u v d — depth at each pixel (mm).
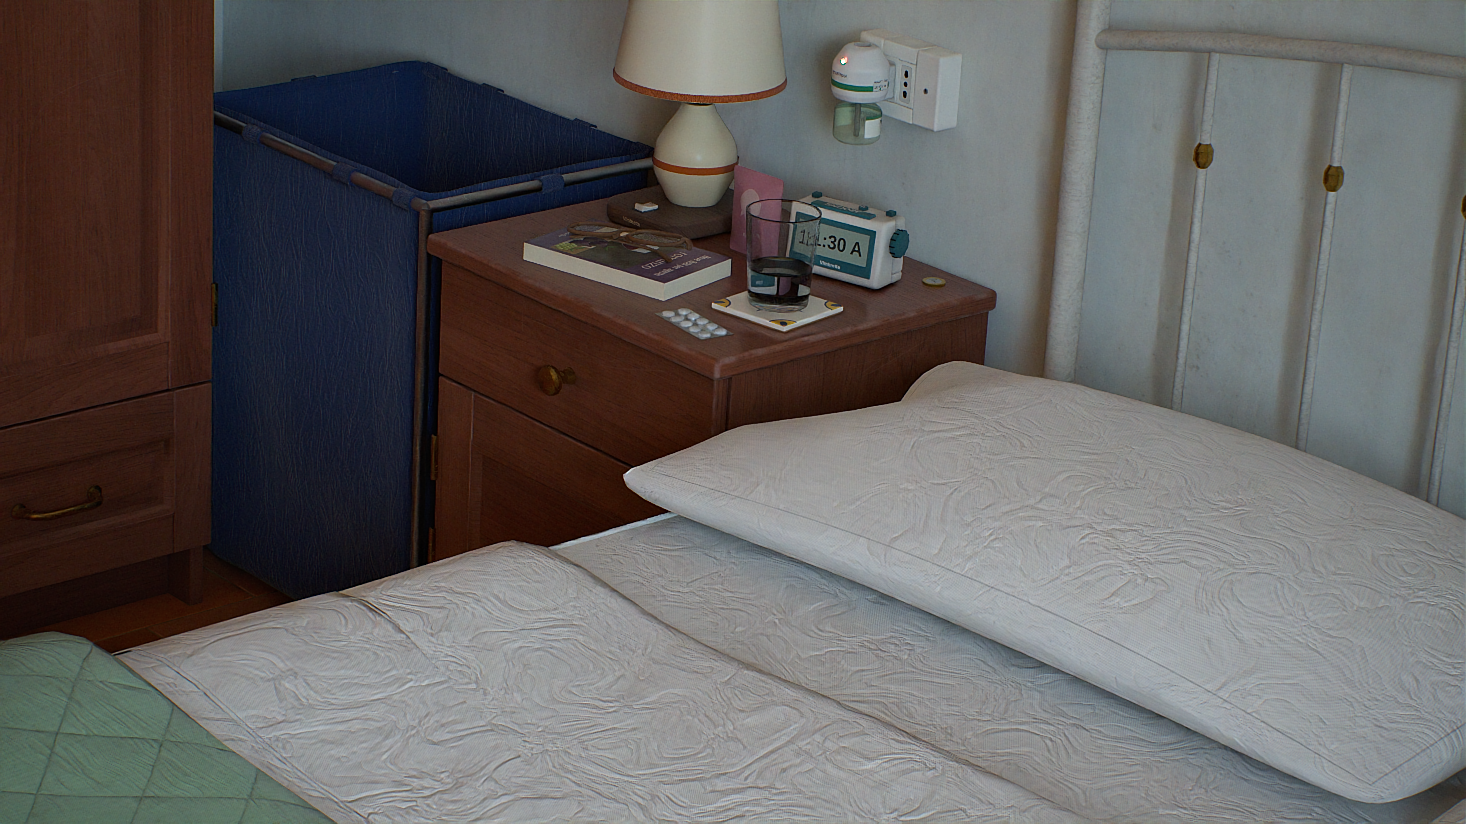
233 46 4503
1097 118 3339
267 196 3875
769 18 3565
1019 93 3475
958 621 2804
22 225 3710
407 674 2690
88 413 3840
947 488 2877
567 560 2874
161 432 3915
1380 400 3210
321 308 3844
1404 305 3168
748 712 2653
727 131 3639
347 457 3858
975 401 3022
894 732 2616
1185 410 3393
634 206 3639
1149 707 2682
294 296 3878
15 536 3833
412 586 2812
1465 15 3055
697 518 2981
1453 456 3160
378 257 3737
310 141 4062
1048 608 2737
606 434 3445
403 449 3768
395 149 4157
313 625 2734
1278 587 2716
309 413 3898
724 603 2900
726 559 2987
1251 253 3291
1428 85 3100
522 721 2652
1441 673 2665
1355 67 3156
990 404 3014
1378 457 3225
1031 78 3459
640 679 2713
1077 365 3490
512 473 3588
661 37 3541
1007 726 2714
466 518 3651
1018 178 3500
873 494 2896
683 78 3540
